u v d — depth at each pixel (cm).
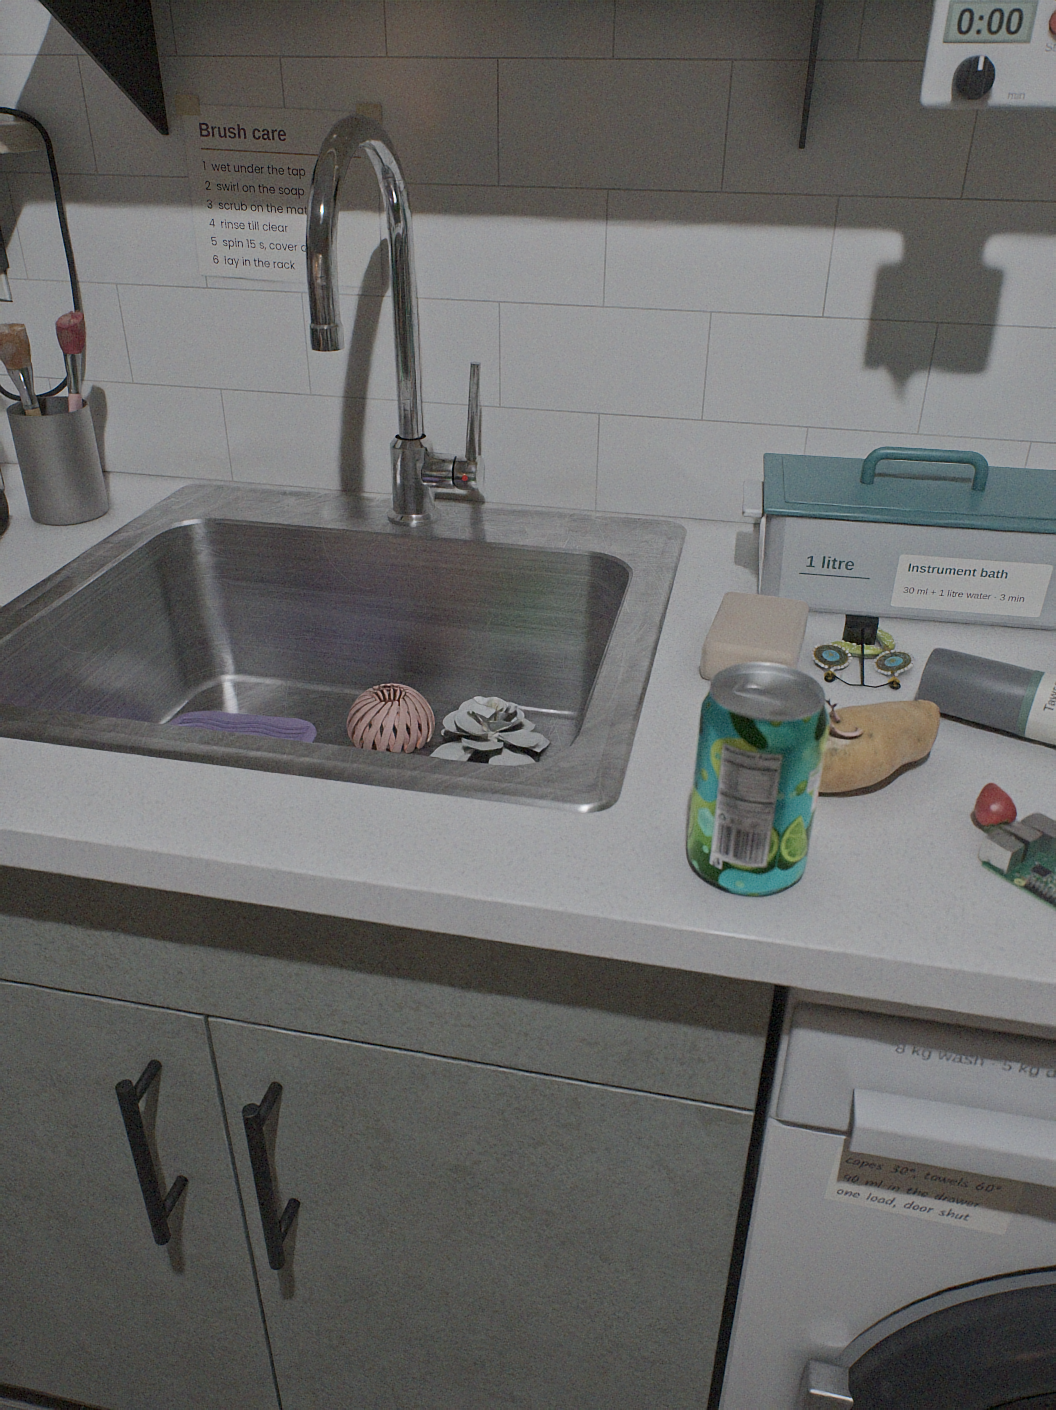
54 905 73.5
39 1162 89.0
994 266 94.4
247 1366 98.0
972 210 92.7
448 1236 82.3
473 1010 70.0
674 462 108.6
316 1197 83.4
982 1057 61.6
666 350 103.5
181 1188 84.9
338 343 83.0
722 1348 89.1
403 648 111.2
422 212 102.1
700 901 59.8
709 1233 75.8
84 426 105.6
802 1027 63.3
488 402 109.6
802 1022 63.2
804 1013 63.0
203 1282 92.7
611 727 75.1
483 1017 70.1
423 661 111.3
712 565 100.6
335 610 111.0
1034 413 99.4
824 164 93.3
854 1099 64.2
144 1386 103.9
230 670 116.2
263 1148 75.2
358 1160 80.1
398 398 103.6
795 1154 69.1
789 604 85.7
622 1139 73.0
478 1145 76.4
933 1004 57.0
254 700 112.6
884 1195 69.1
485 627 108.3
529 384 107.8
